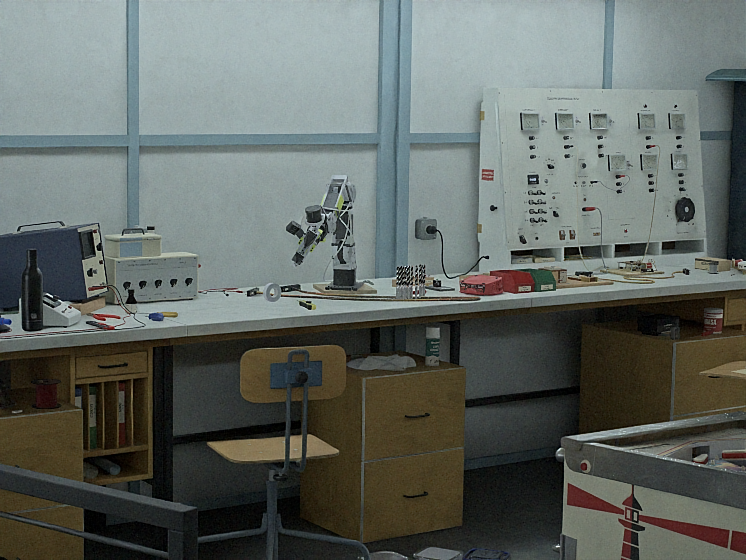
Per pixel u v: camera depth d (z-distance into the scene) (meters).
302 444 5.025
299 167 6.573
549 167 7.076
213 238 6.383
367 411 5.980
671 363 6.884
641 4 7.537
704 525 3.292
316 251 6.665
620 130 7.332
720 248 8.020
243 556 5.864
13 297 5.657
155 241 5.952
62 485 1.947
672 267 7.403
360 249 6.789
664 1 7.618
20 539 5.248
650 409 7.006
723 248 8.032
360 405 5.989
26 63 5.862
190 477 6.445
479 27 7.014
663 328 7.117
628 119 7.362
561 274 6.632
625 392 7.132
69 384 5.422
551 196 7.090
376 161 6.785
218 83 6.318
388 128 6.762
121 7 6.049
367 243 6.806
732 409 7.103
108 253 5.917
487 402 7.174
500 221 6.948
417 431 6.123
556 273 6.617
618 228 7.308
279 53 6.459
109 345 5.428
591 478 3.572
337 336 6.772
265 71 6.432
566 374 7.530
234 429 6.453
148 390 5.587
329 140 6.618
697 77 7.797
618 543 3.511
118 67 6.070
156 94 6.172
